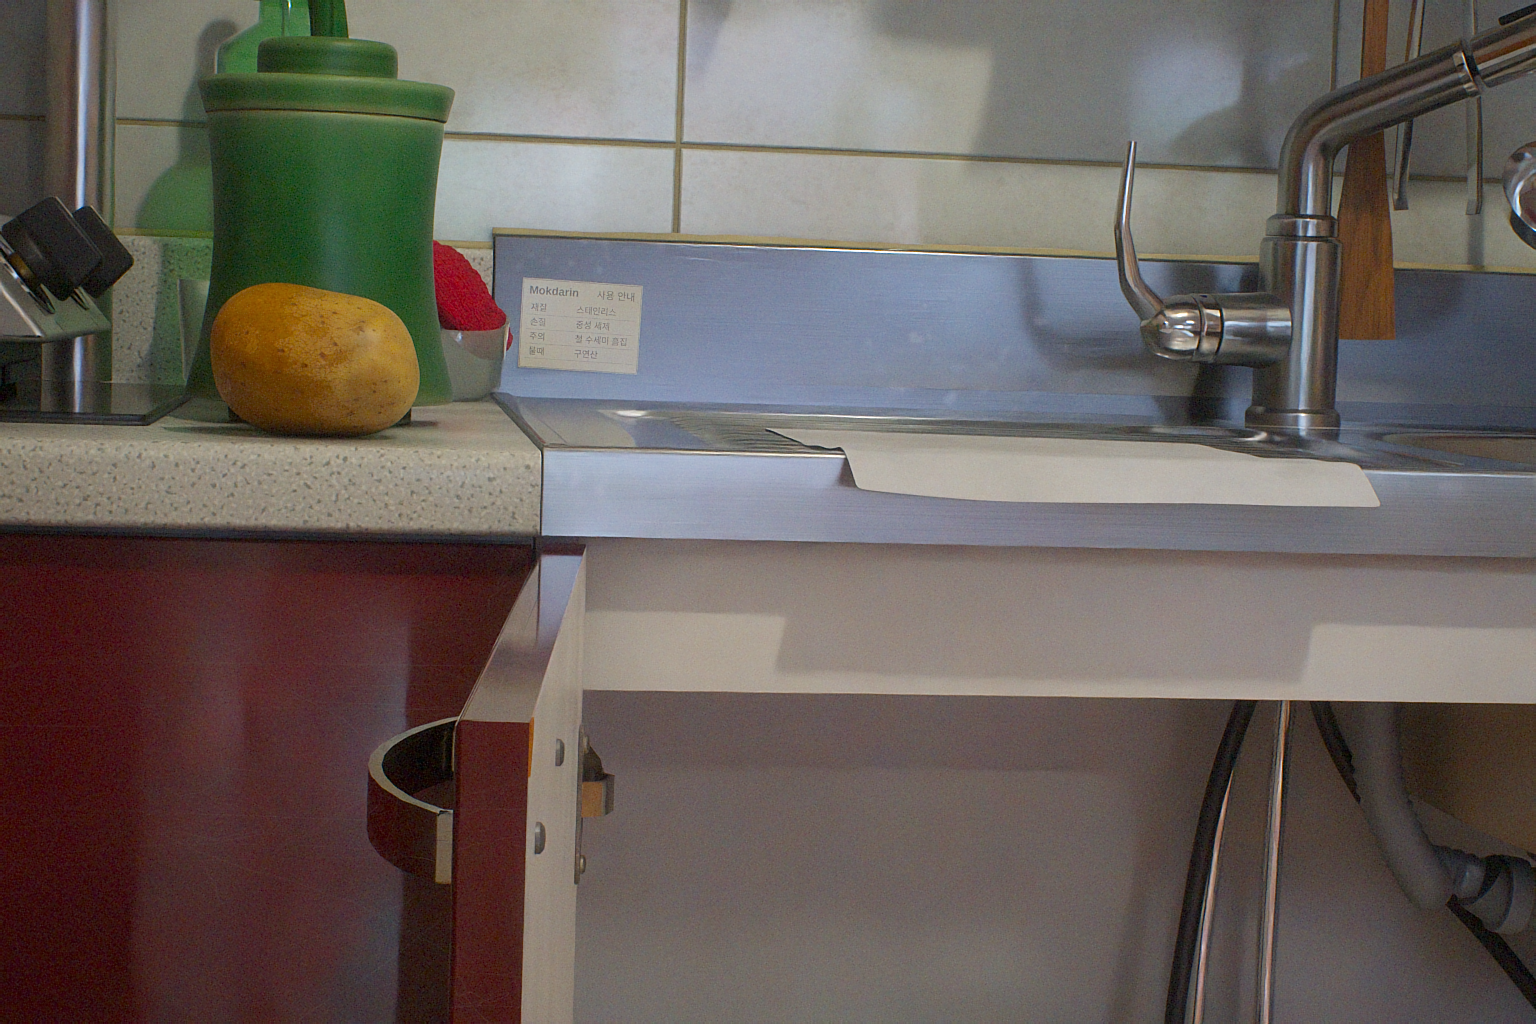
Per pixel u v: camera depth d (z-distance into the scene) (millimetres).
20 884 1063
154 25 1553
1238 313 1512
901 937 1599
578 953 1573
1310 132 1518
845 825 1588
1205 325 1505
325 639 1071
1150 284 1633
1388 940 1642
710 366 1598
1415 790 1413
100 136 1483
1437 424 1649
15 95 1546
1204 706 1613
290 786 1074
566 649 883
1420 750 1392
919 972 1602
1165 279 1634
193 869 1072
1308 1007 1638
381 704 1076
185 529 1080
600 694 1561
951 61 1619
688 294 1594
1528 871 1445
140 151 1558
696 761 1573
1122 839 1613
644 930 1577
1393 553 1130
